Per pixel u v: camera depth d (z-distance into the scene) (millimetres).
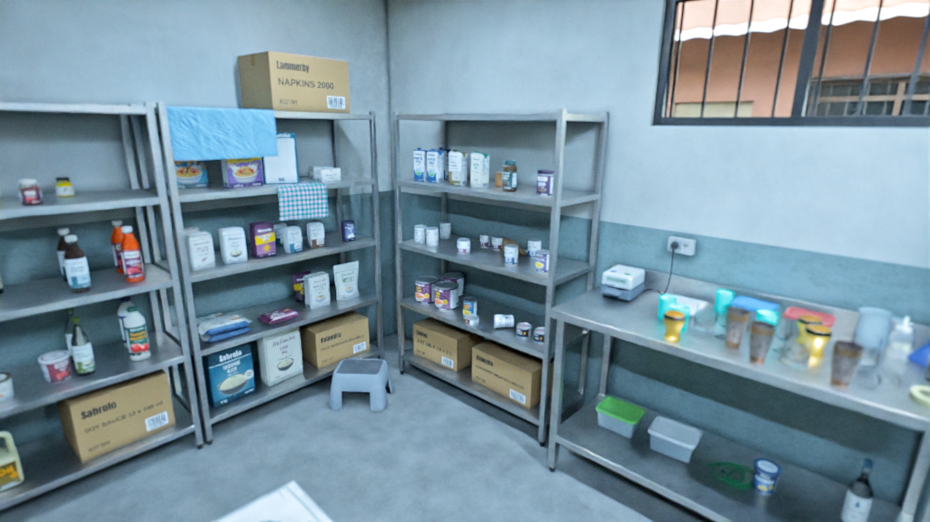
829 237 1997
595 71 2531
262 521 1589
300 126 3159
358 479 2399
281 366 2984
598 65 2515
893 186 1836
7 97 2131
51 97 2238
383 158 3699
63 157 2308
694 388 2492
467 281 3443
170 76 2570
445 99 3263
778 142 2054
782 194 2079
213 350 2557
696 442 2198
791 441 2234
